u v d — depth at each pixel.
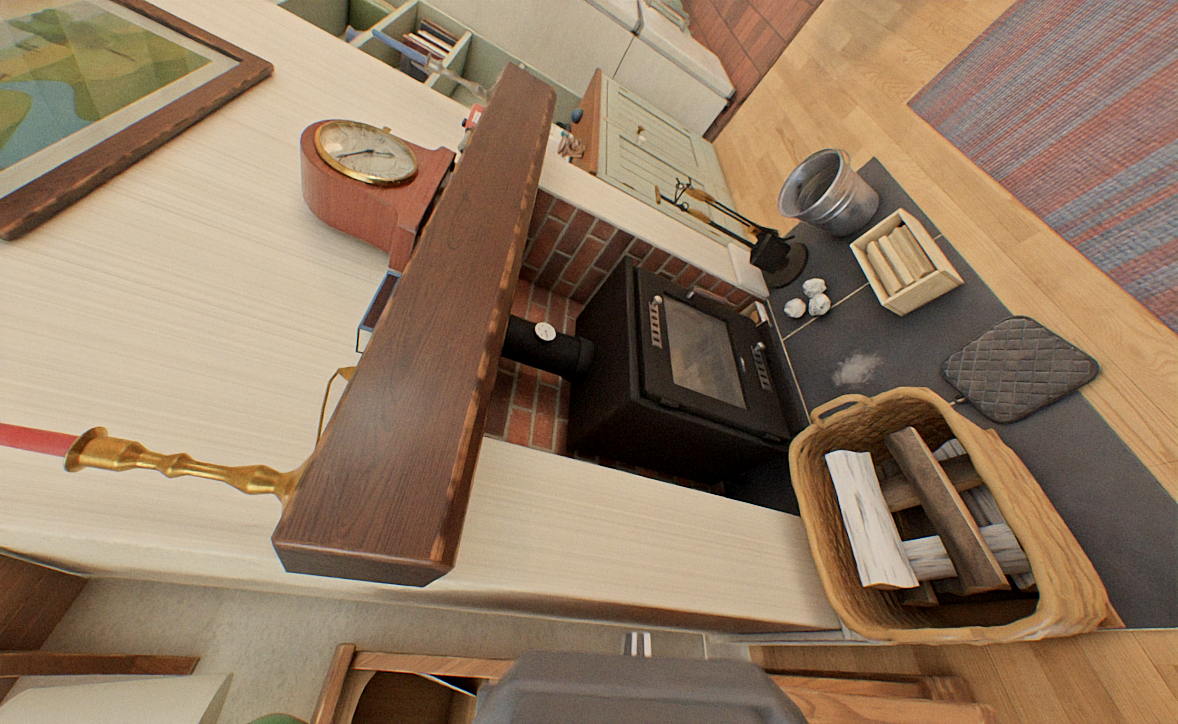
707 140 2.434
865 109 1.407
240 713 0.663
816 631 0.865
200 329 0.568
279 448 0.535
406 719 0.728
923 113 1.195
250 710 0.670
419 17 1.920
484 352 0.559
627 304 1.065
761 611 0.756
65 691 0.493
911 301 1.013
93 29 0.742
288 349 0.609
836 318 1.233
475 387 0.522
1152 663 0.584
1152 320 0.687
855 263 1.236
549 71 2.208
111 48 0.738
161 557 0.485
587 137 1.645
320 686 0.723
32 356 0.470
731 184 2.029
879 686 0.664
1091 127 0.839
